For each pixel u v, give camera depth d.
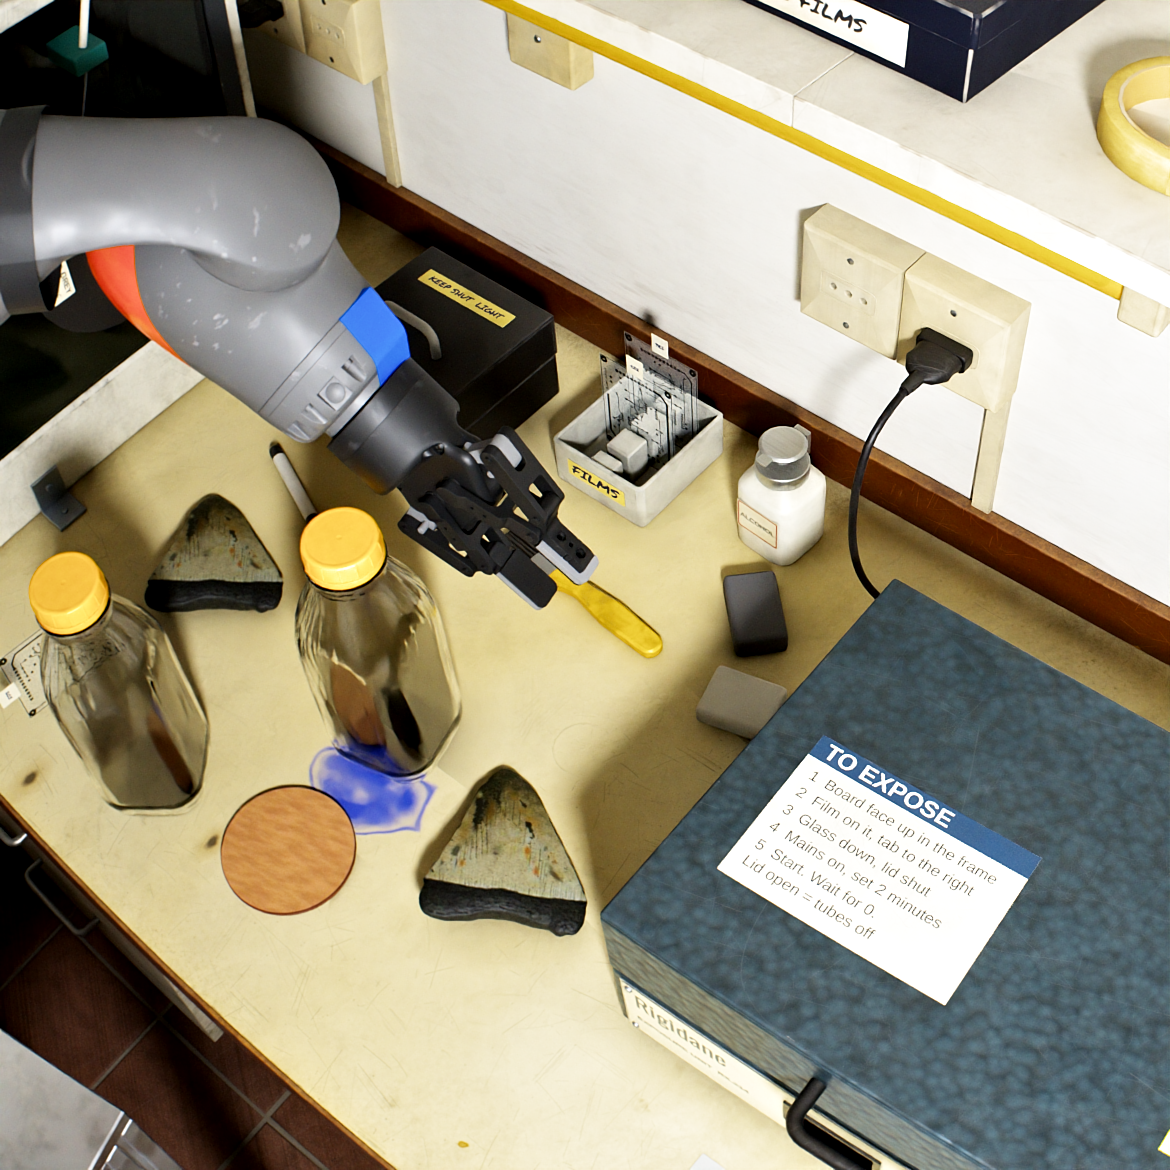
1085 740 0.961
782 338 1.229
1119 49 0.766
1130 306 0.756
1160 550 1.149
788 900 0.860
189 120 0.778
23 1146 0.867
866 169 0.796
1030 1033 0.826
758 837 0.884
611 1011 0.954
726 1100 0.926
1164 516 1.125
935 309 1.073
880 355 1.180
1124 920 0.881
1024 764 0.943
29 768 0.984
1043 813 0.922
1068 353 1.077
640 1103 0.915
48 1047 1.644
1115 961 0.862
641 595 1.179
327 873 0.977
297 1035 0.900
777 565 1.217
